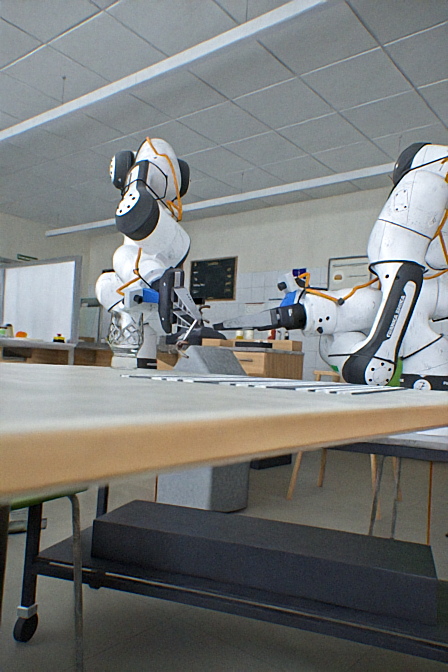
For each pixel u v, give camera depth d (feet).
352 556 4.214
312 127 14.764
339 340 3.478
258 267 22.470
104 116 14.884
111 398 0.900
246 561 4.311
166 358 14.050
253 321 3.130
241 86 12.852
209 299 24.063
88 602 5.472
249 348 12.908
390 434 1.276
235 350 13.178
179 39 11.192
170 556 4.514
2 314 17.484
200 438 0.730
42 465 0.543
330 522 8.814
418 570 4.021
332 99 13.223
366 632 3.828
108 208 23.869
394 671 4.590
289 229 21.579
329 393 1.622
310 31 10.693
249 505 9.546
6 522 1.811
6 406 0.672
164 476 9.033
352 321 3.391
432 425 1.487
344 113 13.891
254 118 14.426
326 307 3.309
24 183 21.188
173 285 3.392
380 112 13.753
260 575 4.273
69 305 15.298
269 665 4.535
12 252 26.358
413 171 3.290
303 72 12.120
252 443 0.826
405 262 3.195
